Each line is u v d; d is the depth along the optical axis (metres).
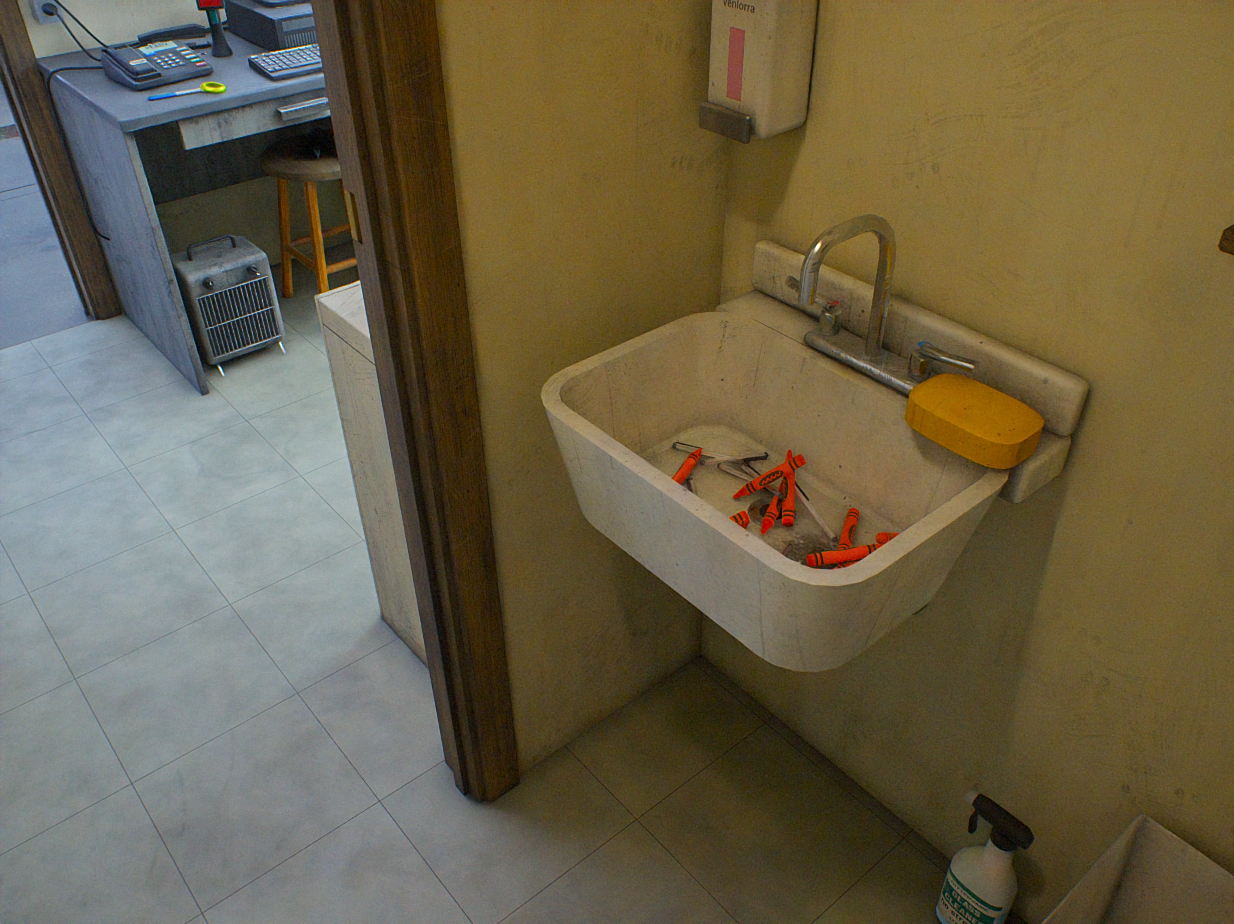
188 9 2.827
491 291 1.225
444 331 1.187
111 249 2.861
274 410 2.658
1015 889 1.430
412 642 1.954
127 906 1.569
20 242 3.496
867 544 1.210
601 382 1.268
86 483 2.417
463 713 1.581
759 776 1.748
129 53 2.429
